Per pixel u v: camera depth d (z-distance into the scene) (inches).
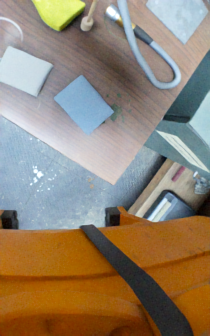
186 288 2.10
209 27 12.99
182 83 14.28
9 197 48.21
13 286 2.19
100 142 14.41
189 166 31.46
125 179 54.71
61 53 11.51
